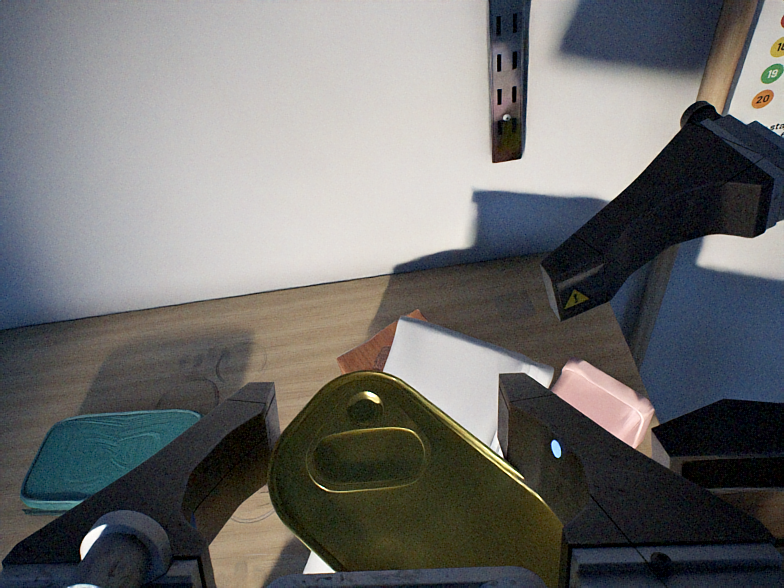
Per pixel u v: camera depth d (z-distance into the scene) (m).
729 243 0.682
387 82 0.510
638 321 0.729
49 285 0.688
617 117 0.547
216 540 0.506
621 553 0.111
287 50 0.484
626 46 0.494
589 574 0.109
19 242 0.635
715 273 0.722
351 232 0.644
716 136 0.199
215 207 0.609
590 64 0.505
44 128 0.530
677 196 0.190
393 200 0.612
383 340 0.564
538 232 0.656
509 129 0.535
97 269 0.671
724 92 0.482
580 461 0.140
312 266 0.682
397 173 0.585
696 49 0.499
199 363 0.649
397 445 0.177
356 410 0.181
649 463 0.137
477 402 0.430
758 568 0.109
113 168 0.566
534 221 0.643
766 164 0.184
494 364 0.442
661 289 0.670
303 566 0.479
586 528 0.117
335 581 0.093
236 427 0.161
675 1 0.467
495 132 0.537
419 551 0.165
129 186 0.584
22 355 0.706
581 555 0.111
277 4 0.456
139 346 0.683
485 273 0.670
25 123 0.526
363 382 0.185
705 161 0.193
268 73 0.499
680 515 0.119
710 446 0.137
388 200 0.611
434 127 0.547
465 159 0.576
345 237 0.649
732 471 0.152
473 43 0.487
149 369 0.656
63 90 0.503
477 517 0.169
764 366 0.892
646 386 0.923
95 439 0.566
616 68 0.509
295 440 0.178
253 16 0.462
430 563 0.164
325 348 0.634
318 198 0.605
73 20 0.459
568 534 0.116
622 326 0.798
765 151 0.190
